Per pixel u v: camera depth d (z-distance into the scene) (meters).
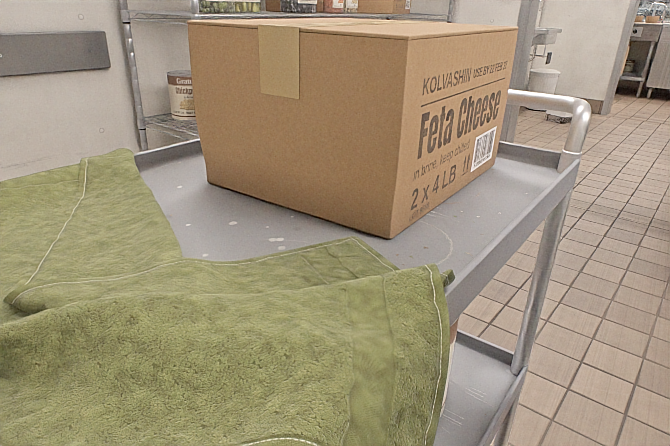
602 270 2.130
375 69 0.389
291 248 0.427
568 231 2.497
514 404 0.815
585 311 1.838
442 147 0.481
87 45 1.717
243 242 0.435
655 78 6.177
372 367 0.254
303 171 0.474
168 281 0.338
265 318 0.279
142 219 0.443
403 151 0.407
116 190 0.511
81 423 0.240
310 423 0.219
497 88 0.577
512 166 0.665
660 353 1.624
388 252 0.426
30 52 1.585
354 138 0.423
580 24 5.135
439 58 0.419
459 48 0.450
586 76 5.256
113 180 0.525
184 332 0.267
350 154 0.432
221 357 0.254
